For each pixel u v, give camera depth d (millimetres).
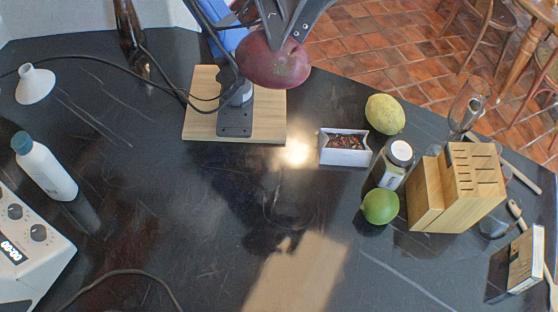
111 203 682
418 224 584
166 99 815
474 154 526
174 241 635
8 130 803
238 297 574
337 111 770
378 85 1969
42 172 589
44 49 963
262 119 753
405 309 533
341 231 624
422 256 581
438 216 550
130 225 655
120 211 672
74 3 913
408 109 764
